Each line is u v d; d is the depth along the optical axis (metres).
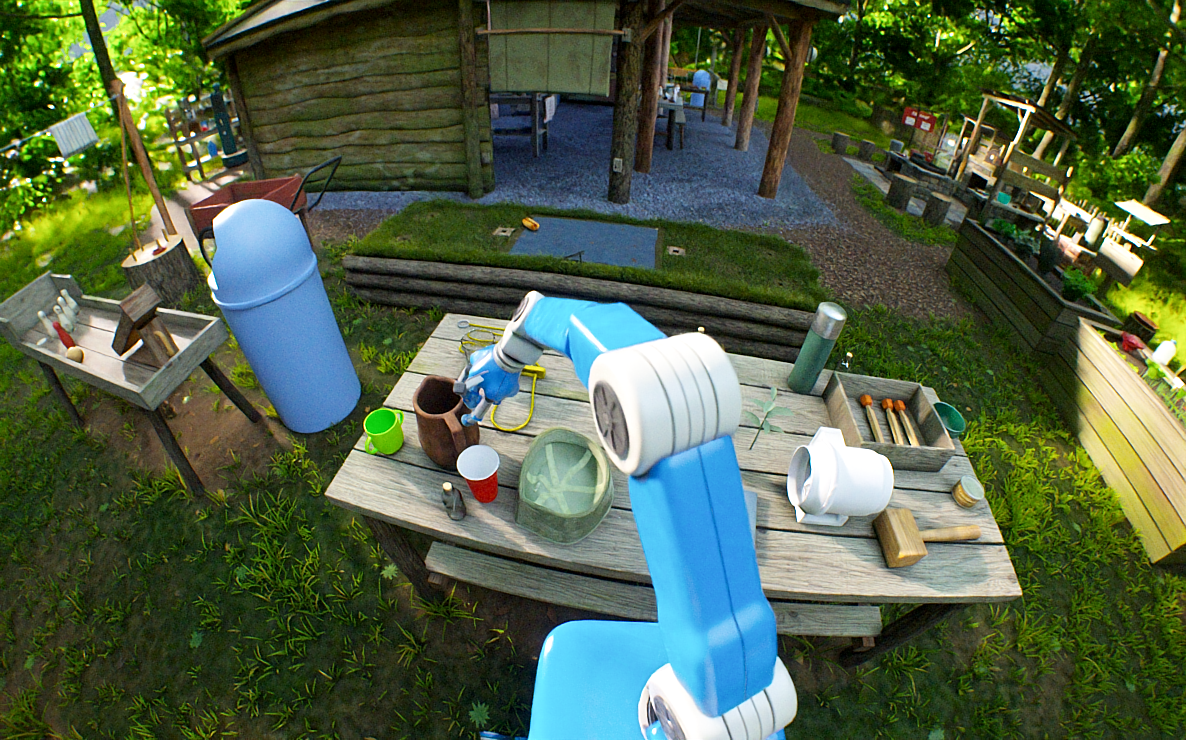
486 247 2.489
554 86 3.335
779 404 1.075
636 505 0.340
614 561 0.757
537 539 0.785
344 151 4.112
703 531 0.300
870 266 3.474
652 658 0.471
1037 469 1.742
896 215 4.718
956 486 0.839
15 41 4.868
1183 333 3.077
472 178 3.991
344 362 1.871
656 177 4.898
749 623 0.299
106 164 6.206
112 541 1.254
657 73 4.214
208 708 0.912
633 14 2.934
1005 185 5.412
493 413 1.015
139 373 1.216
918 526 0.789
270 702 0.981
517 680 1.155
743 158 6.105
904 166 5.949
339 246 3.334
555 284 2.293
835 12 3.069
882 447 0.863
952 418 0.984
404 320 2.534
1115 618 1.053
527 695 1.122
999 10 11.174
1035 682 0.966
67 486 1.391
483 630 1.270
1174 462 1.185
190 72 9.115
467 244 2.528
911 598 0.677
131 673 0.910
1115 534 1.364
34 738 0.598
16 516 1.181
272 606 1.224
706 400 0.299
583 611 1.341
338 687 1.064
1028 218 4.176
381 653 1.171
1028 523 1.466
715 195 4.524
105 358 1.269
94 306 1.556
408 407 1.022
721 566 0.301
